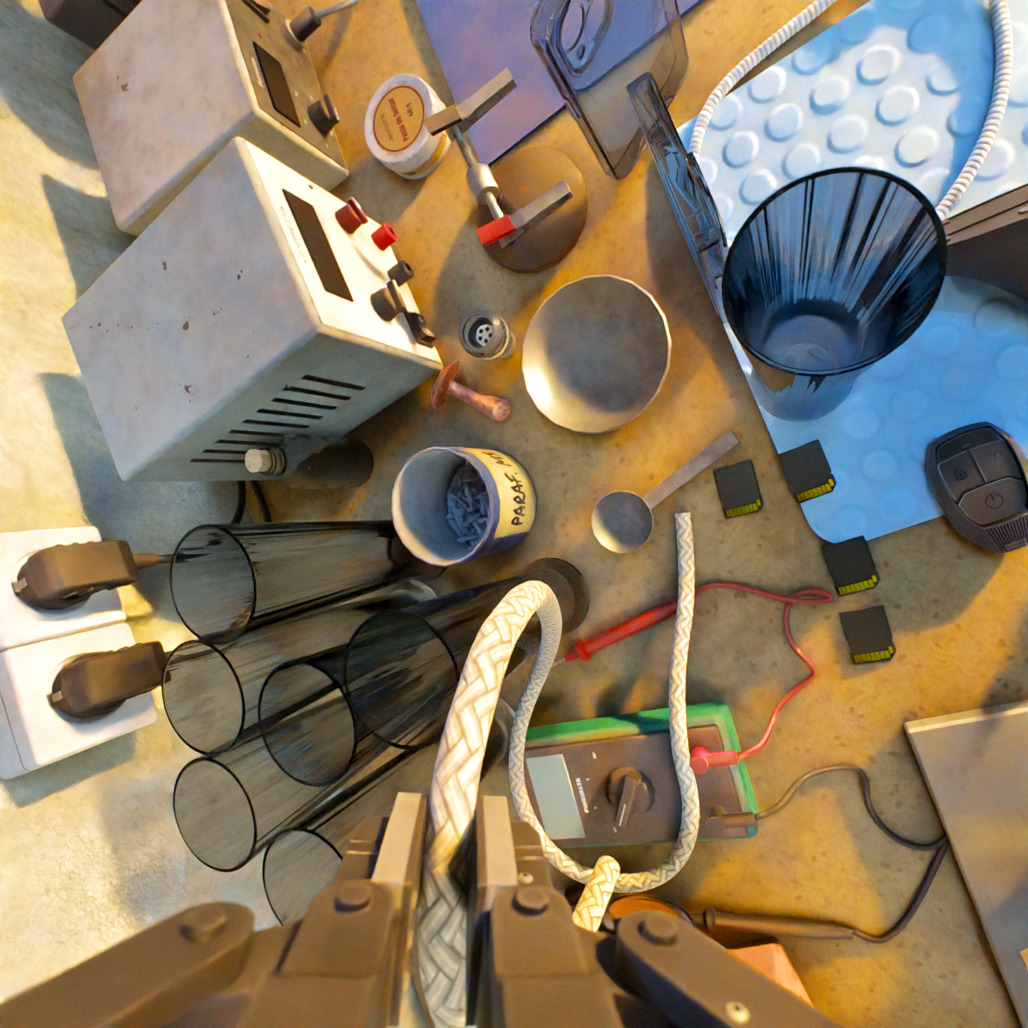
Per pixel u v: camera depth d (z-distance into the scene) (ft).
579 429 1.228
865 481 1.086
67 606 1.098
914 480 1.056
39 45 1.701
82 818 1.119
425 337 1.321
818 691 1.153
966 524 0.999
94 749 1.177
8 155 1.491
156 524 1.467
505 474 1.232
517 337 1.345
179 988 0.221
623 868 1.339
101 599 1.170
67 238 1.548
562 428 1.319
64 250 1.528
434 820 0.388
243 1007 0.238
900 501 1.067
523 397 1.350
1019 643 1.022
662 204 1.200
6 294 1.359
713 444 1.156
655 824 1.186
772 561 1.168
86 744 1.058
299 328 1.026
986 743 1.017
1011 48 0.944
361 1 1.439
